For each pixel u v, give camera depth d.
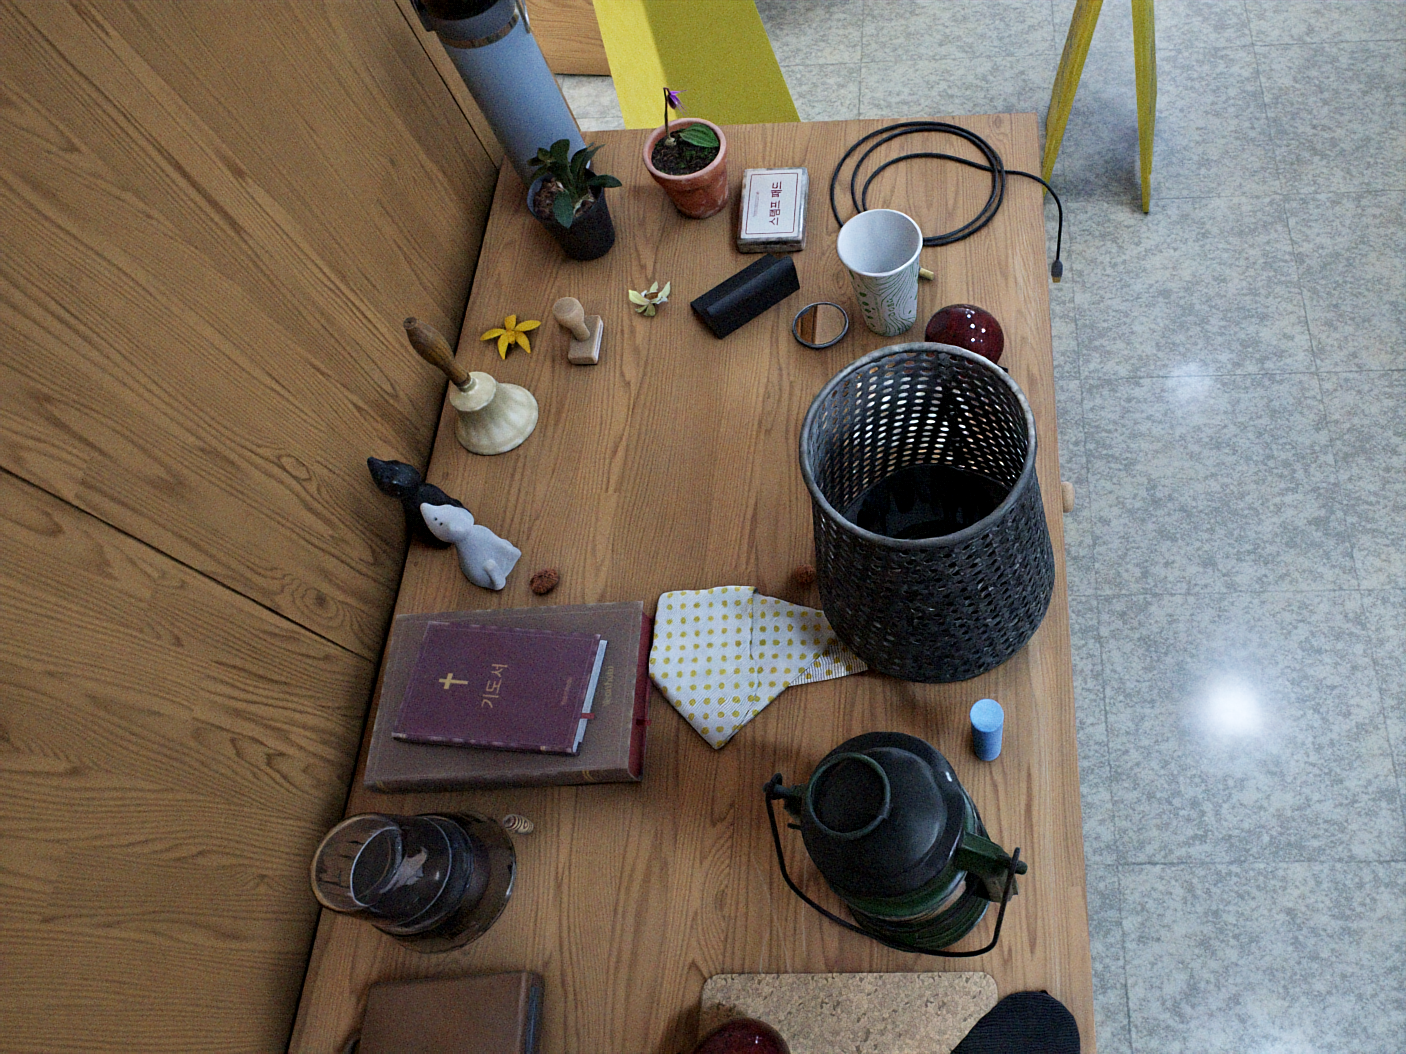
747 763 0.825
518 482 0.947
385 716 0.814
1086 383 1.886
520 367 1.003
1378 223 2.015
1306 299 1.945
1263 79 2.197
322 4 0.840
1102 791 1.569
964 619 0.705
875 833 0.519
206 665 0.699
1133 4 1.636
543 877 0.794
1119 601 1.700
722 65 1.588
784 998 0.746
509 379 0.997
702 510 0.926
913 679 0.785
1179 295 1.962
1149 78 1.833
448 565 0.914
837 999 0.744
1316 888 1.496
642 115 1.697
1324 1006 1.429
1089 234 2.036
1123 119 2.165
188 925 0.678
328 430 0.836
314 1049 0.749
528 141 1.010
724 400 0.975
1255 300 1.949
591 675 0.812
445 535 0.811
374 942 0.779
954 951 0.758
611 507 0.931
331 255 0.845
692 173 1.012
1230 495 1.775
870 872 0.514
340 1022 0.756
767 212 1.050
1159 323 1.936
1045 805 0.800
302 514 0.801
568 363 1.002
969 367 0.667
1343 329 1.912
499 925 0.780
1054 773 0.811
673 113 1.589
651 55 1.519
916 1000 0.741
